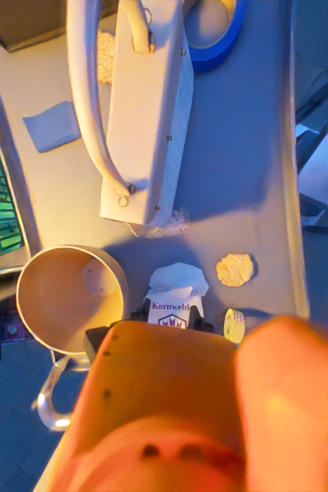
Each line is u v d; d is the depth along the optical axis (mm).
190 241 388
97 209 407
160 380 95
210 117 352
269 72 332
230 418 82
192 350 124
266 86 334
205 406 85
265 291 380
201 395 90
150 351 117
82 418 78
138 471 53
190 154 365
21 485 1704
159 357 112
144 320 190
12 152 415
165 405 82
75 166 401
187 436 60
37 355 1540
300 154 873
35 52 382
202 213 377
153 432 61
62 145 399
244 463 60
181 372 102
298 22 1028
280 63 327
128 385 91
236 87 340
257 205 361
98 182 398
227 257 375
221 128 352
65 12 344
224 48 314
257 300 385
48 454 1638
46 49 378
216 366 113
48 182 414
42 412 386
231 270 373
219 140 355
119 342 125
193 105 353
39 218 429
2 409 1647
